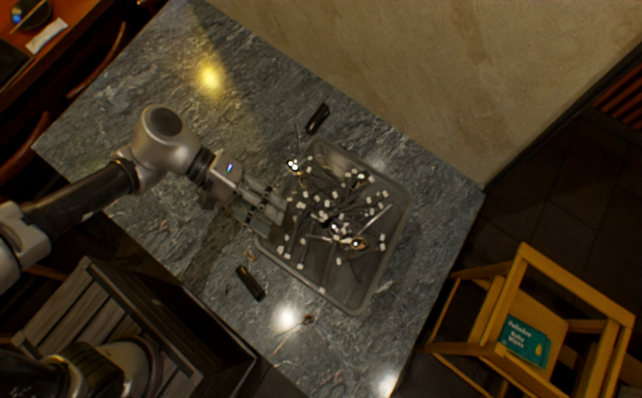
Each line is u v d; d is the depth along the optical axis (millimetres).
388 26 934
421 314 1078
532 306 1299
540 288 1828
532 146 901
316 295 1097
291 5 1127
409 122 1194
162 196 1199
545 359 1223
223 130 1276
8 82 1340
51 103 1758
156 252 1140
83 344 764
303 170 794
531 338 1216
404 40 935
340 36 1088
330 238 739
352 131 1272
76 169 1231
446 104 1015
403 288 1102
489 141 1016
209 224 1168
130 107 1307
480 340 1065
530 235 1914
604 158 2051
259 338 1059
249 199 641
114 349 851
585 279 1841
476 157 1107
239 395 1682
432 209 1181
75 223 524
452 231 1157
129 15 1832
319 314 1079
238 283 1109
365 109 1299
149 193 1203
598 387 1040
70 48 1713
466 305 1804
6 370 521
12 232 453
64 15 1446
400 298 1093
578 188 1996
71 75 1777
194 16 1437
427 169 1225
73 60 1751
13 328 1783
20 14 1433
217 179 617
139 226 1167
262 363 1725
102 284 1008
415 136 1233
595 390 1037
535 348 1206
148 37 1405
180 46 1391
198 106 1307
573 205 1965
